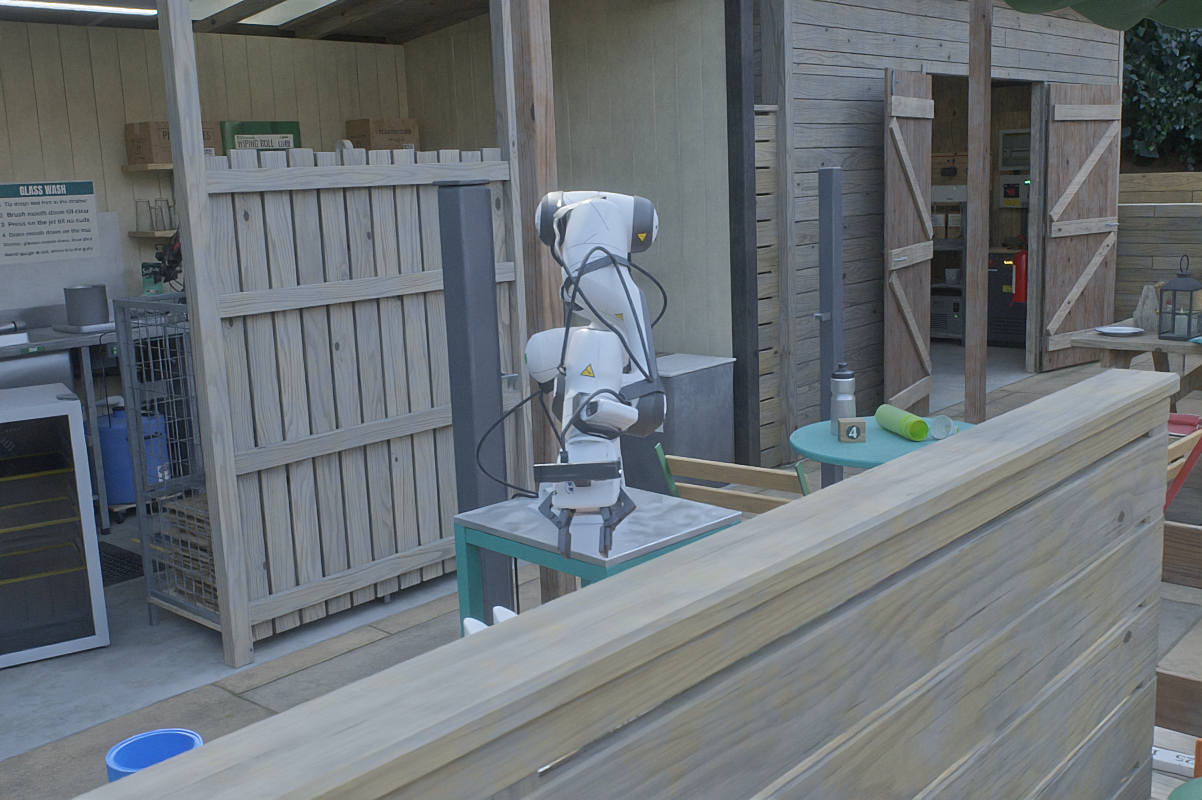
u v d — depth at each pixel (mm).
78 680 3788
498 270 4534
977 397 5022
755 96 5919
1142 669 1754
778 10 5735
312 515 4043
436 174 4268
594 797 837
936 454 1305
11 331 5535
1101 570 1581
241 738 700
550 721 795
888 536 1099
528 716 761
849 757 1110
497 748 760
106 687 3726
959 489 1203
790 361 6028
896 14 6529
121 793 641
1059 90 8106
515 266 4589
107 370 5917
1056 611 1471
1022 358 9071
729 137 5636
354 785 661
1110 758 1681
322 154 3944
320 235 3987
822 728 1066
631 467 5620
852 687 1100
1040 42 7977
